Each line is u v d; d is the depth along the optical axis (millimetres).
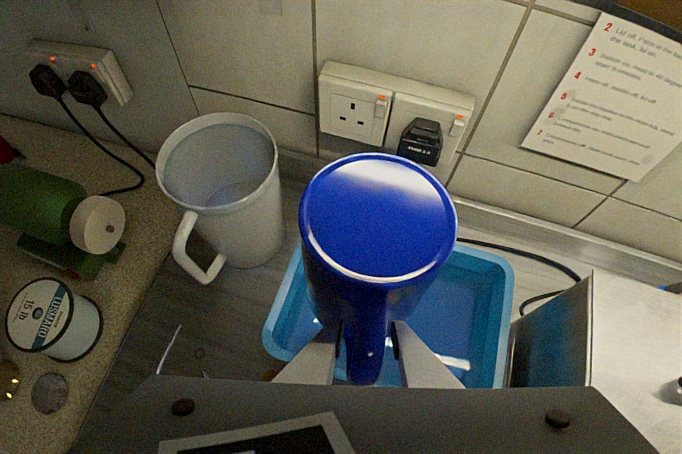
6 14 474
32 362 519
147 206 653
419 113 394
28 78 614
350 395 102
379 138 446
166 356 467
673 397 258
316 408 96
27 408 488
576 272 550
